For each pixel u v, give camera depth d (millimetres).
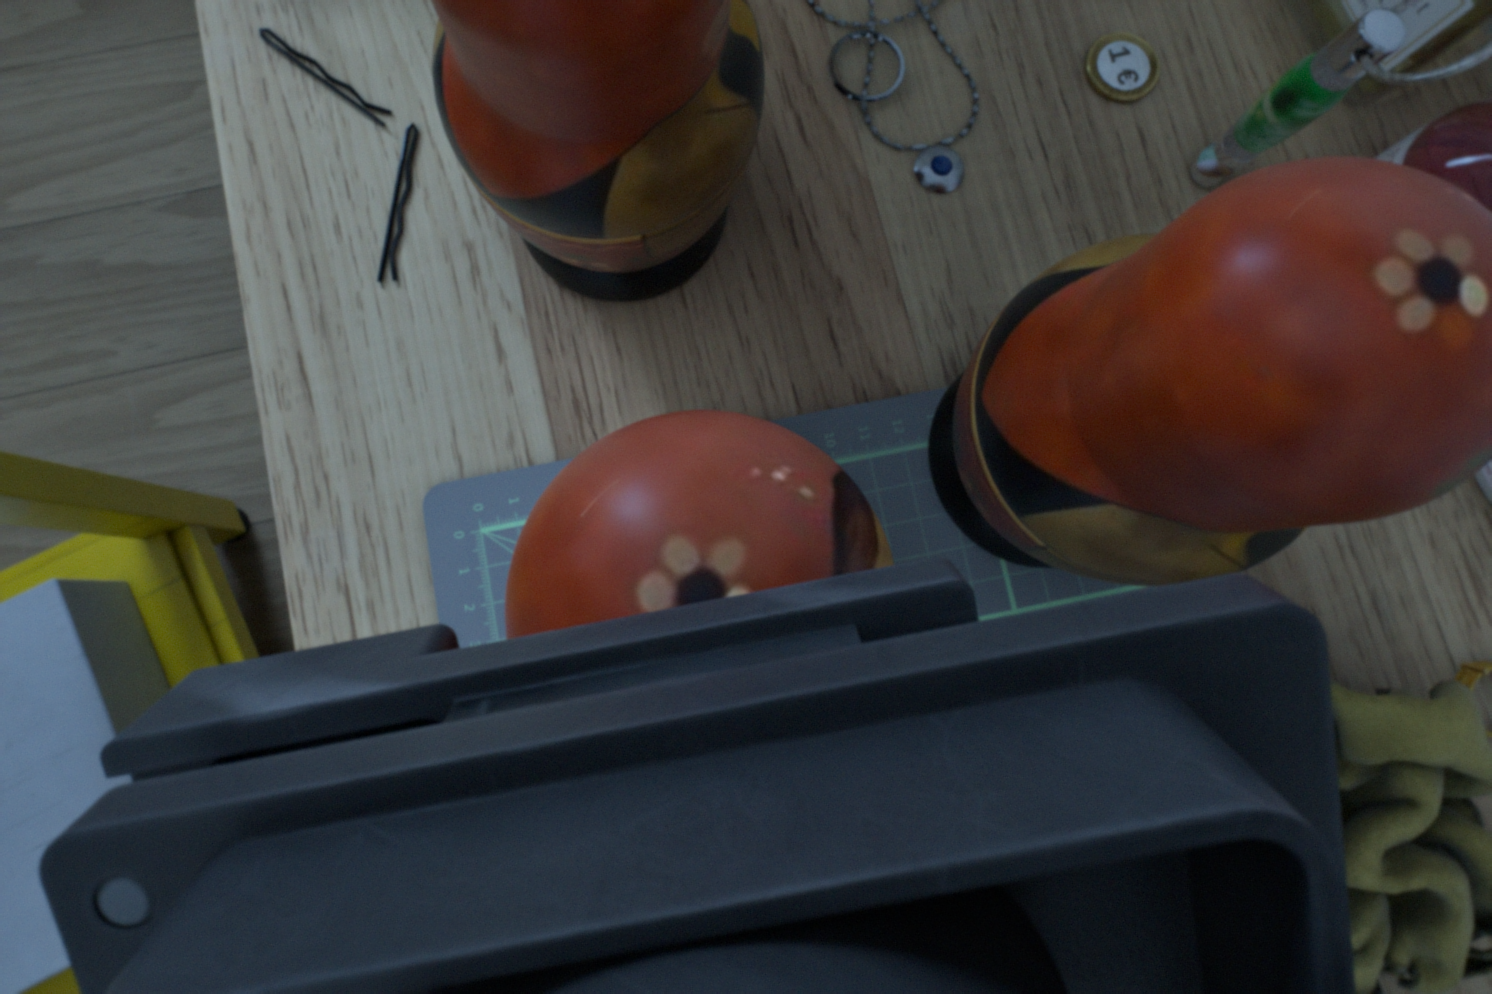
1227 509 153
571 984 61
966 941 66
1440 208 130
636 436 132
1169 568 185
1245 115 261
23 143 1089
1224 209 142
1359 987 230
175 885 79
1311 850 60
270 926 67
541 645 97
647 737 77
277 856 75
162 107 1102
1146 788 63
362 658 104
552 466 268
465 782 78
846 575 100
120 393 1039
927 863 60
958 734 73
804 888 60
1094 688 76
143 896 79
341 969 61
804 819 67
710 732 77
